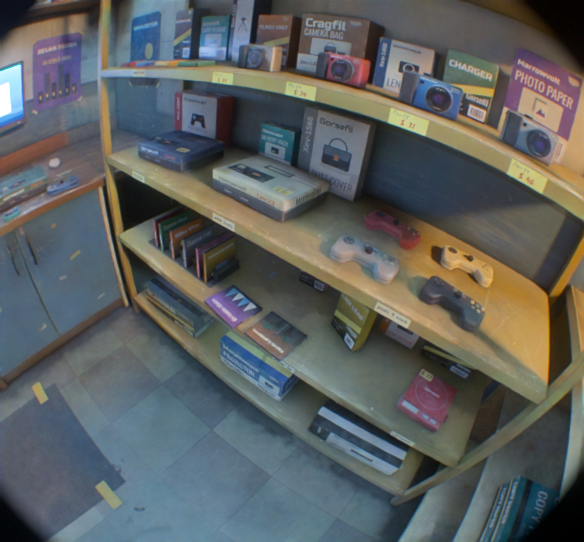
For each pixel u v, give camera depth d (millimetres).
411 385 829
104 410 1142
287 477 1050
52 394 1124
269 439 1173
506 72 523
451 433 731
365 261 661
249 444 1146
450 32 557
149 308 1463
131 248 1228
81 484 853
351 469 988
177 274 1124
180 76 632
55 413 1058
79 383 1210
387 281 626
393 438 992
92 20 1099
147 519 824
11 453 828
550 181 308
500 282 690
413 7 572
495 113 600
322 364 900
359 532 870
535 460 603
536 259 687
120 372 1306
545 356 504
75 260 1222
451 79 549
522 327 570
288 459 1111
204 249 1064
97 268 1348
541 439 657
